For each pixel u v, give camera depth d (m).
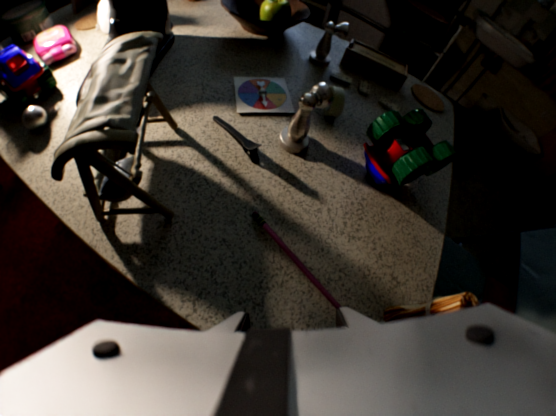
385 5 0.919
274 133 0.395
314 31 0.594
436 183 0.414
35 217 0.920
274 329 0.056
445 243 0.684
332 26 0.436
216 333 0.055
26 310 0.743
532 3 1.060
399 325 0.052
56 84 0.364
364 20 1.026
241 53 0.487
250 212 0.327
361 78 0.520
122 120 0.168
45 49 0.366
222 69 0.452
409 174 0.294
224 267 0.290
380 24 0.995
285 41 0.540
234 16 0.473
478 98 1.853
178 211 0.311
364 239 0.338
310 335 0.053
